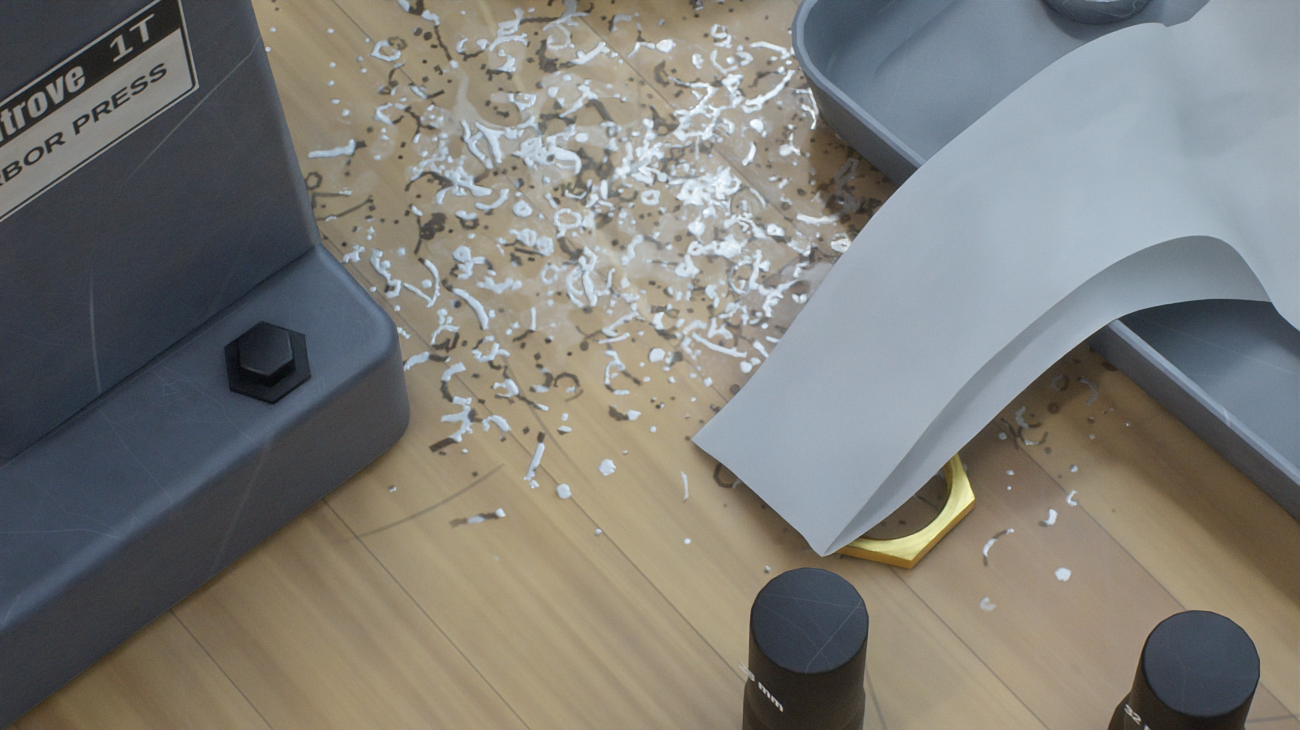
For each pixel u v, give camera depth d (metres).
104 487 0.761
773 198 0.850
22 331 0.727
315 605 0.796
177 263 0.751
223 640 0.792
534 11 0.879
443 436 0.818
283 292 0.786
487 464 0.814
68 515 0.758
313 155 0.858
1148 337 0.824
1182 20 0.870
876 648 0.789
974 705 0.782
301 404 0.772
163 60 0.693
